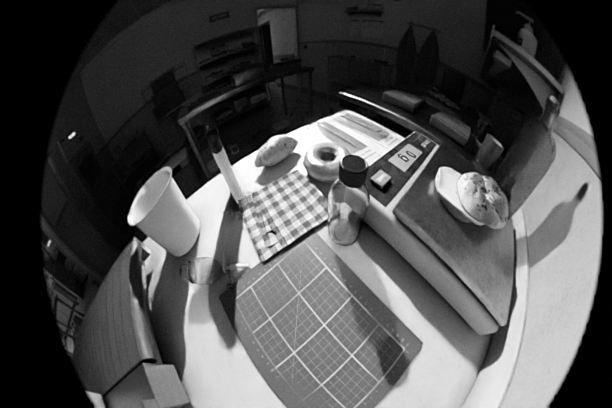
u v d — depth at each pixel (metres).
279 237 0.239
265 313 0.181
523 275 0.115
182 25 0.834
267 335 0.166
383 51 1.641
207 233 0.249
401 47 1.361
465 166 0.247
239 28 1.602
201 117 2.224
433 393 0.108
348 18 1.554
